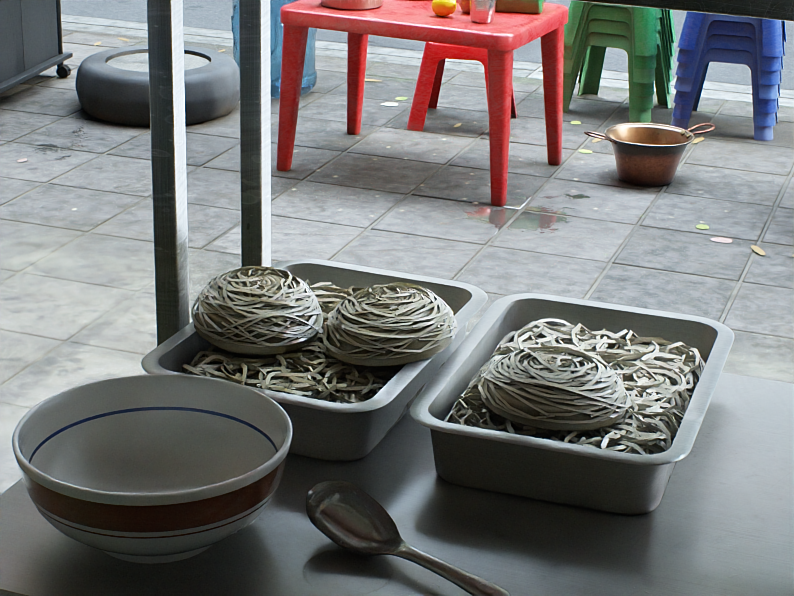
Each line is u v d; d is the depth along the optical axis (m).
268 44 1.302
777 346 3.252
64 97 5.007
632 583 0.970
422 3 4.274
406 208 4.041
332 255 3.701
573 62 4.916
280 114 4.263
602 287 3.552
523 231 3.898
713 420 1.189
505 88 3.974
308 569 0.976
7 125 4.681
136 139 4.574
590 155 4.536
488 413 1.097
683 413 1.131
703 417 1.079
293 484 1.078
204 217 3.934
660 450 1.065
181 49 1.158
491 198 4.074
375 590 0.956
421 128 4.726
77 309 3.350
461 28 3.974
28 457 0.991
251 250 1.355
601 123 4.871
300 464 1.106
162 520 0.920
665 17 4.946
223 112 4.794
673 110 4.807
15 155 4.399
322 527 1.004
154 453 1.063
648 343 1.251
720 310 3.439
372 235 3.839
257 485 0.947
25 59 4.975
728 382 1.254
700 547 1.013
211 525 0.937
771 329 3.343
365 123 4.803
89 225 3.856
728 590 0.965
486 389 1.095
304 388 1.134
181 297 1.219
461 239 3.828
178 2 1.143
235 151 4.481
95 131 4.641
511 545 1.010
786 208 4.132
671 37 4.982
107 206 3.995
